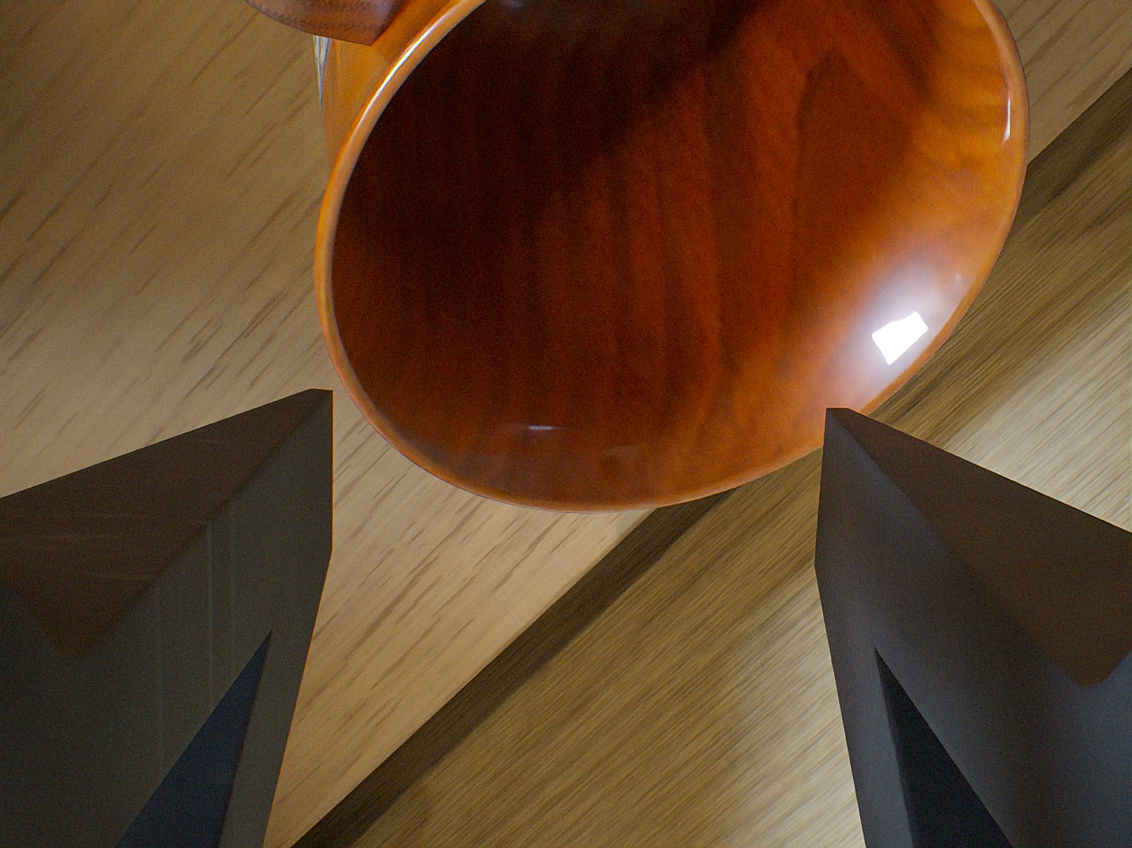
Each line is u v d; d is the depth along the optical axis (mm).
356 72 245
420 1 237
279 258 348
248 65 324
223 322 353
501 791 490
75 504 126
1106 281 432
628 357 290
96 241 336
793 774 440
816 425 286
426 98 299
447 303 280
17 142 321
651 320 294
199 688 125
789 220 295
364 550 394
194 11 316
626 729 473
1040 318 439
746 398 288
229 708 138
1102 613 117
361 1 236
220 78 324
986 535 130
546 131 308
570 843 472
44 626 106
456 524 396
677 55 313
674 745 463
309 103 331
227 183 336
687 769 458
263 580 139
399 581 401
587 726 480
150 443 364
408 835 504
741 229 298
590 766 476
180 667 120
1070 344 432
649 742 467
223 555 128
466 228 291
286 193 340
